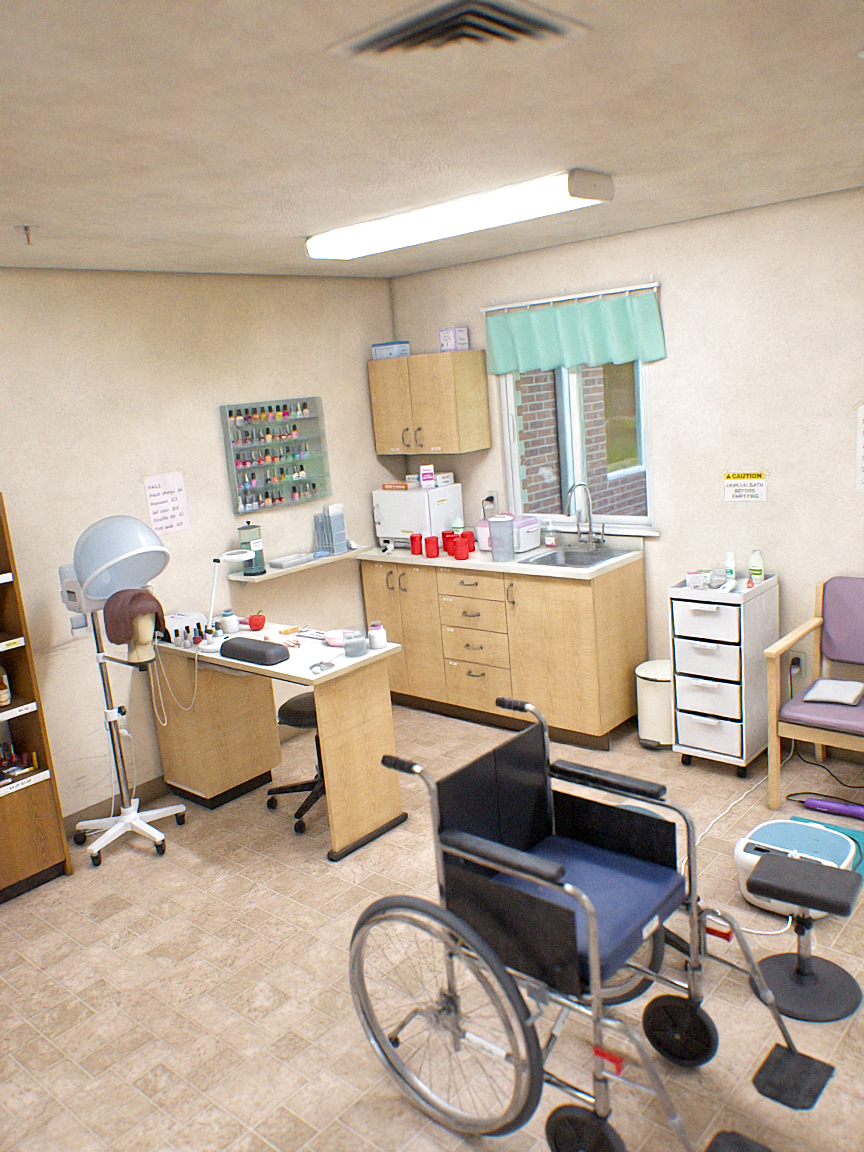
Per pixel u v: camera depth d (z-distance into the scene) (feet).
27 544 12.408
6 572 11.267
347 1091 7.979
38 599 12.579
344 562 16.821
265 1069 8.326
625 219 12.584
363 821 12.199
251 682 13.938
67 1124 7.894
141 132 6.516
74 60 5.060
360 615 17.232
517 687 15.095
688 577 13.271
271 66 5.430
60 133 6.368
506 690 15.267
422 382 15.907
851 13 5.421
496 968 6.740
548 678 14.626
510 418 16.136
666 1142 7.169
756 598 12.766
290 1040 8.668
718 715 14.192
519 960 6.872
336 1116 7.717
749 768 13.428
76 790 13.211
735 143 8.558
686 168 9.505
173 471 14.002
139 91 5.657
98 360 12.967
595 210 11.615
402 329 17.201
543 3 4.857
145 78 5.440
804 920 8.565
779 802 12.165
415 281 16.748
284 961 9.877
